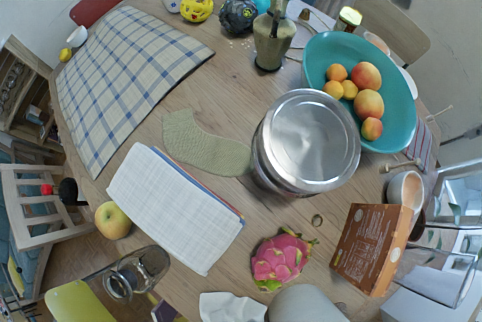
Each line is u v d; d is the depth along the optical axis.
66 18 0.479
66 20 0.491
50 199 0.429
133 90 0.323
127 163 0.224
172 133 0.309
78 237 0.949
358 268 0.190
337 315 0.152
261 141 0.134
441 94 0.651
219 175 0.296
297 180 0.123
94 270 0.902
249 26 0.333
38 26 0.312
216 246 0.204
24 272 0.458
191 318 0.246
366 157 0.304
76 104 0.325
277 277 0.186
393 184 0.250
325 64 0.303
